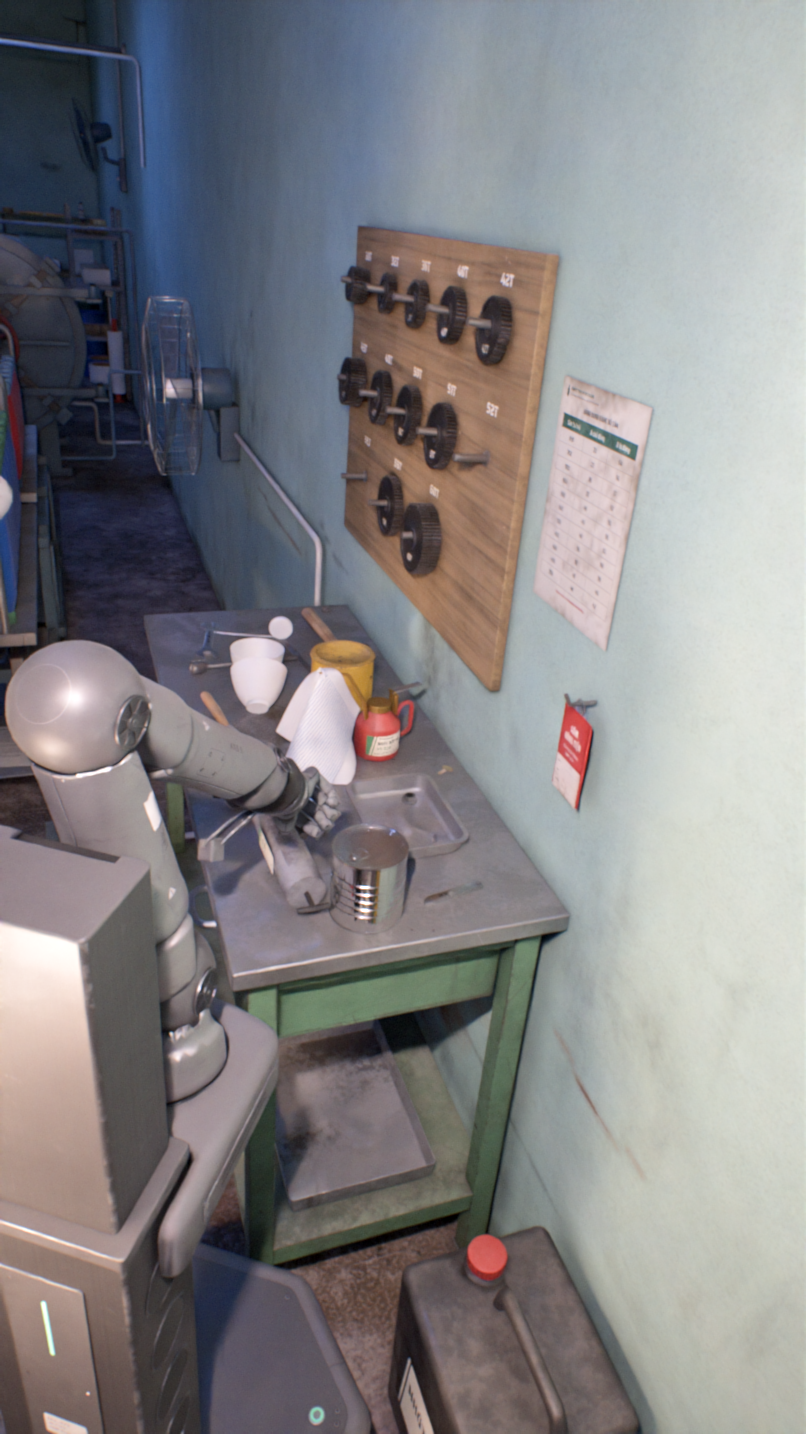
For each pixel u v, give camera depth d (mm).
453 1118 1764
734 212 891
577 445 1197
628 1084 1226
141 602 4305
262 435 3083
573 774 1238
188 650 1995
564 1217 1445
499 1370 1241
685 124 947
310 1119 1736
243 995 1276
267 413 2978
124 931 683
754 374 886
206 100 3502
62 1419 916
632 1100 1220
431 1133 1731
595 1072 1308
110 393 6059
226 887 1323
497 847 1458
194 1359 1011
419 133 1601
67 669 656
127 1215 791
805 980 894
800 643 861
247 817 1079
